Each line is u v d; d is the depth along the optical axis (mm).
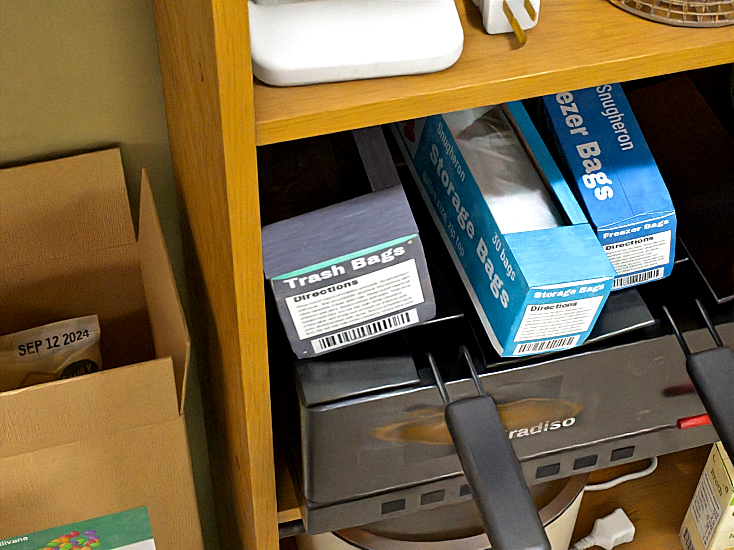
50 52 1080
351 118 767
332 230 870
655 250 942
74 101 1124
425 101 773
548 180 935
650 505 1526
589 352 946
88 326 1208
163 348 1138
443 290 971
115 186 1176
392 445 968
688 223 1003
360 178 923
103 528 1184
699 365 922
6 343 1191
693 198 1019
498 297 906
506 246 887
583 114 980
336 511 1017
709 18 813
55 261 1196
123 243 1205
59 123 1137
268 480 1021
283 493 1078
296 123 759
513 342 906
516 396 962
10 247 1178
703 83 1284
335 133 950
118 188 1177
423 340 1093
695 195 1021
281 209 912
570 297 887
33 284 1210
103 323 1277
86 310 1256
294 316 890
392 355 935
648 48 796
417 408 940
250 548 1164
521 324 893
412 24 777
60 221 1178
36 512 1138
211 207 895
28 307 1231
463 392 940
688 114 1081
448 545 1282
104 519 1174
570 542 1495
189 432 1522
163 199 1237
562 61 787
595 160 952
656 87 1108
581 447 1043
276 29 771
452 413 894
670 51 795
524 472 1048
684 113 1082
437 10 785
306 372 925
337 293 882
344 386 919
